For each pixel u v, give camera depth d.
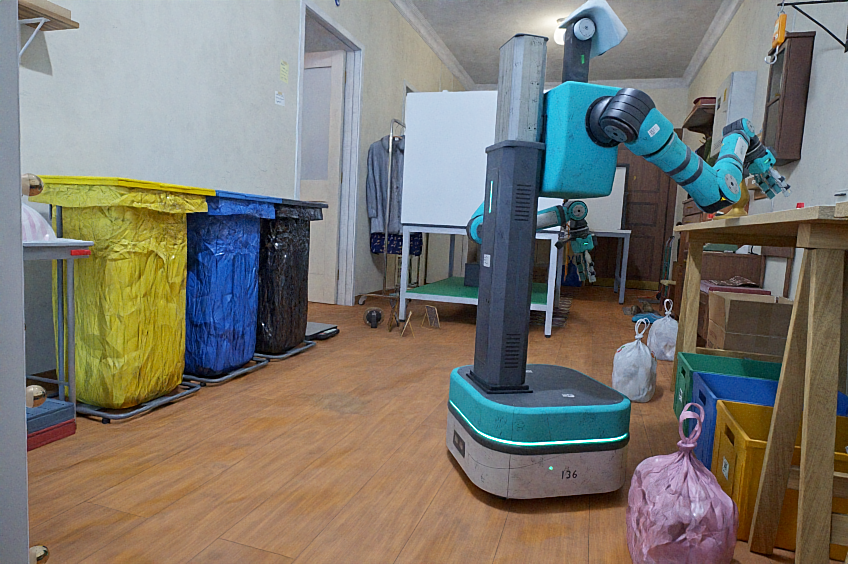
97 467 1.417
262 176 3.165
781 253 2.909
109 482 1.341
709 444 1.536
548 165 1.368
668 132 1.220
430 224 3.707
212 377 2.269
